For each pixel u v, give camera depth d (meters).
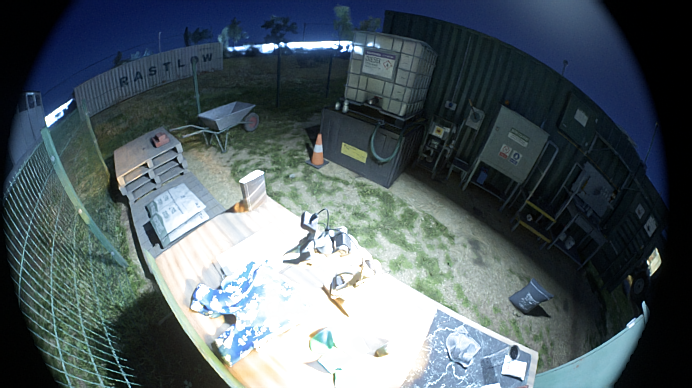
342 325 0.591
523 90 1.903
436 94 2.886
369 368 0.483
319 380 0.442
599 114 1.005
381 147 2.428
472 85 2.423
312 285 0.691
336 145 2.834
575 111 1.307
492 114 2.438
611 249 1.230
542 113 1.838
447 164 3.442
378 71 2.118
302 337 0.543
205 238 0.759
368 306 0.652
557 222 2.288
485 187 2.790
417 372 0.467
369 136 2.460
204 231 0.785
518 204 2.797
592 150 1.312
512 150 2.161
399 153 2.337
